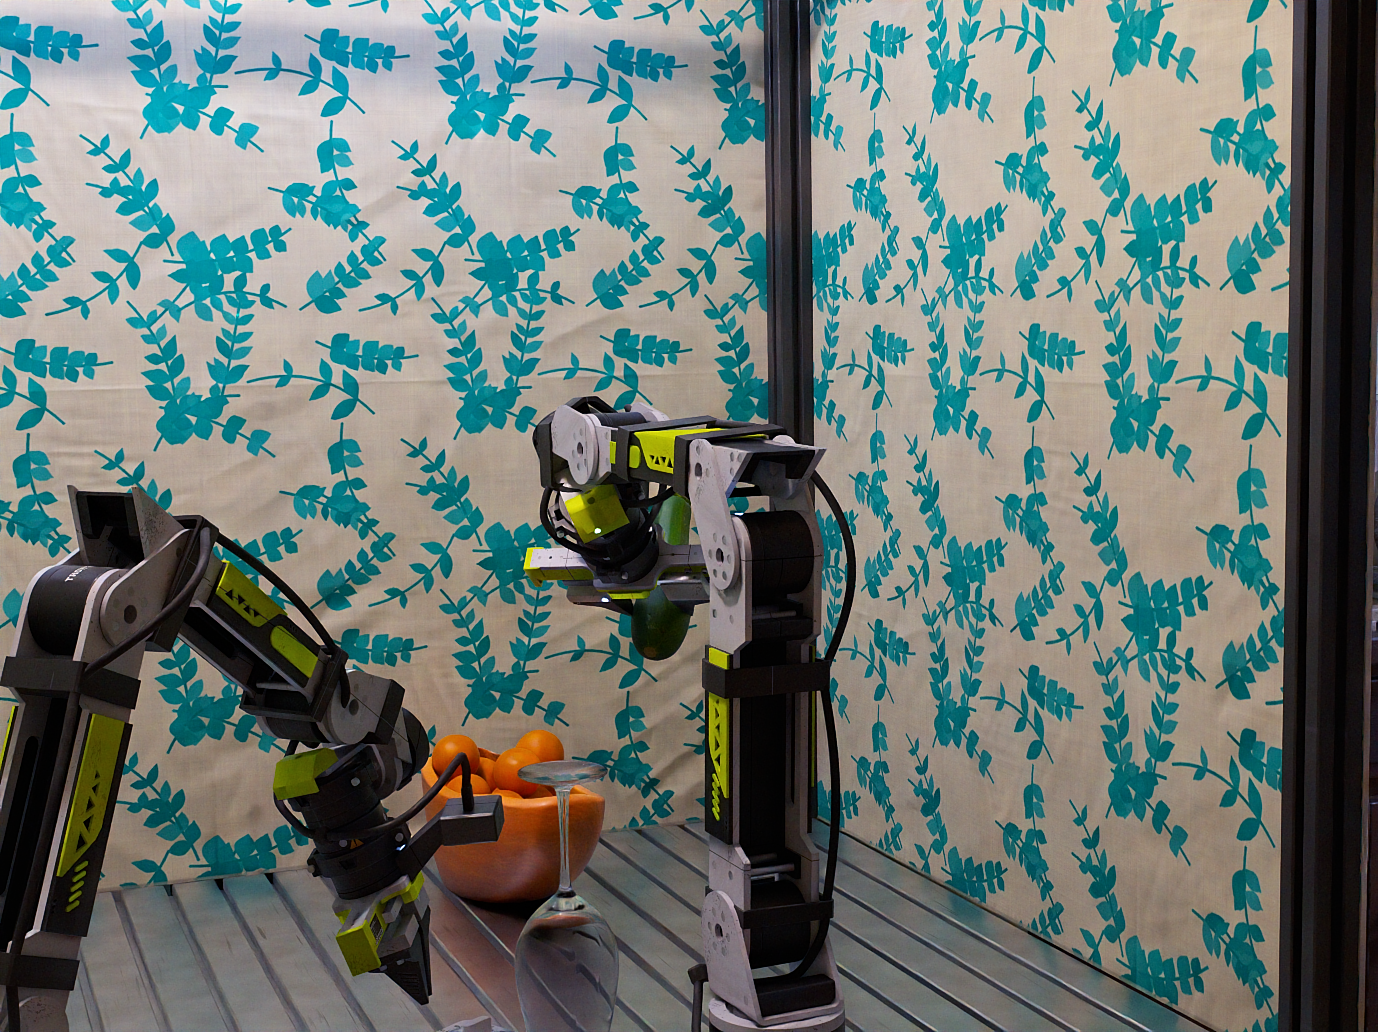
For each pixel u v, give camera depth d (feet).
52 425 6.388
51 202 6.326
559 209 6.954
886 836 6.877
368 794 4.789
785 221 7.138
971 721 6.270
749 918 4.350
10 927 3.984
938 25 6.233
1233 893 5.042
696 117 7.114
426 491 6.867
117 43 6.358
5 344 6.313
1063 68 5.577
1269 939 4.915
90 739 3.916
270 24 6.530
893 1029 5.194
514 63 6.848
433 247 6.800
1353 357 4.448
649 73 7.033
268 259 6.596
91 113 6.347
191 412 6.547
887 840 6.871
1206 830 5.135
